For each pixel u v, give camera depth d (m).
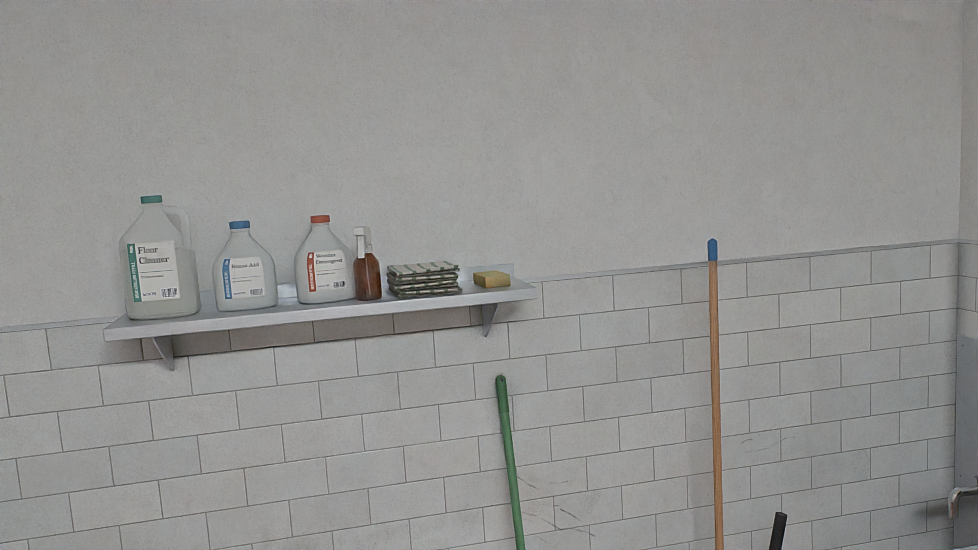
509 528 2.148
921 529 2.456
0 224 1.784
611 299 2.133
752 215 2.200
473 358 2.066
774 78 2.164
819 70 2.191
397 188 1.971
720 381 2.238
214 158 1.867
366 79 1.923
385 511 2.063
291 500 2.005
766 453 2.300
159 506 1.934
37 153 1.783
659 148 2.114
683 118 2.119
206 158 1.863
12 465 1.848
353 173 1.943
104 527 1.911
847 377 2.330
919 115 2.279
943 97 2.290
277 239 1.922
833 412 2.334
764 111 2.169
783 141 2.193
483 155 2.010
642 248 2.138
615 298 2.135
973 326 2.333
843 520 2.388
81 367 1.855
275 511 1.999
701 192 2.157
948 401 2.420
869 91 2.234
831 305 2.288
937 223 2.337
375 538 2.066
